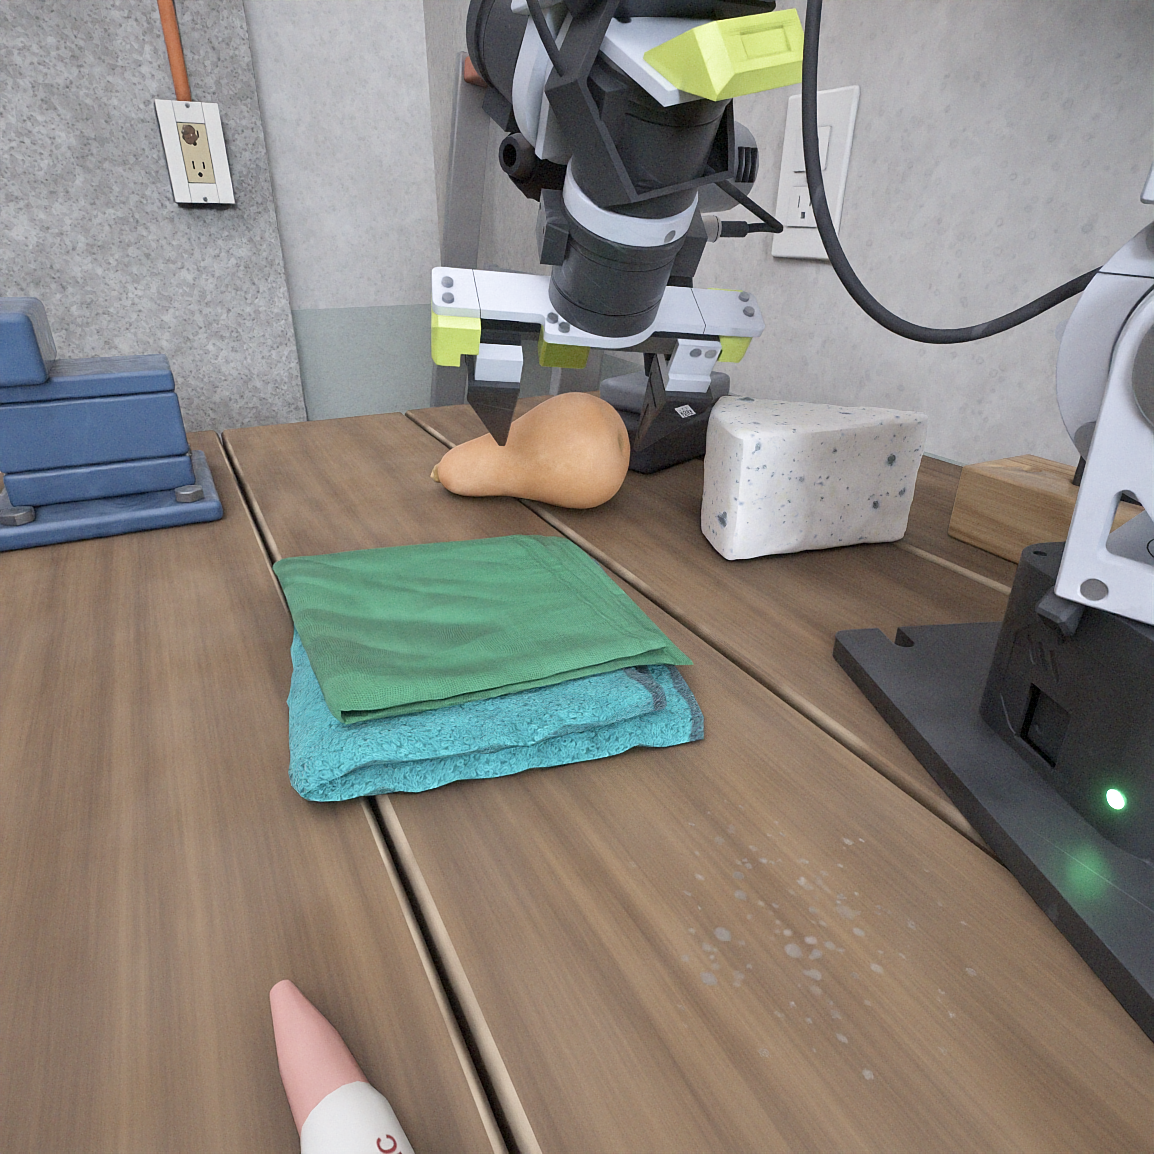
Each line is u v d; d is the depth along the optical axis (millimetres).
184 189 1103
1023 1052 170
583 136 293
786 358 684
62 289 1128
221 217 1180
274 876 212
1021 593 239
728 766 253
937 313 547
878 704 279
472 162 1105
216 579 379
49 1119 158
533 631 291
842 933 196
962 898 206
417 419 667
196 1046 170
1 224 1073
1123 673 203
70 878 212
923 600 360
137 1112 158
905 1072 165
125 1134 155
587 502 446
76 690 293
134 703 285
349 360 1411
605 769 251
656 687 255
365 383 1439
